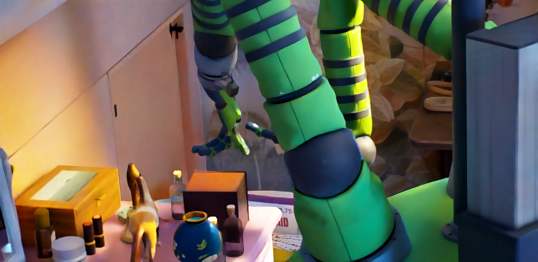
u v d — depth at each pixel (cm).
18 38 262.6
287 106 185.9
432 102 322.2
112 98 315.7
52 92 280.2
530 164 181.6
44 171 277.0
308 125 186.5
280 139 189.6
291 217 322.2
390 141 378.4
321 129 187.5
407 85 370.8
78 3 293.2
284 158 191.9
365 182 192.5
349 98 239.4
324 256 195.9
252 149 390.8
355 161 189.6
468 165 187.2
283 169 390.6
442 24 220.9
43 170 276.4
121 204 272.8
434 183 226.6
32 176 271.0
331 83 239.8
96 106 305.7
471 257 189.8
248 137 389.6
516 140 178.5
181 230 225.7
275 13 184.7
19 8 231.0
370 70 372.0
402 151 378.6
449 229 206.4
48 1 258.9
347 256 194.3
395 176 382.1
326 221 192.1
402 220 200.3
